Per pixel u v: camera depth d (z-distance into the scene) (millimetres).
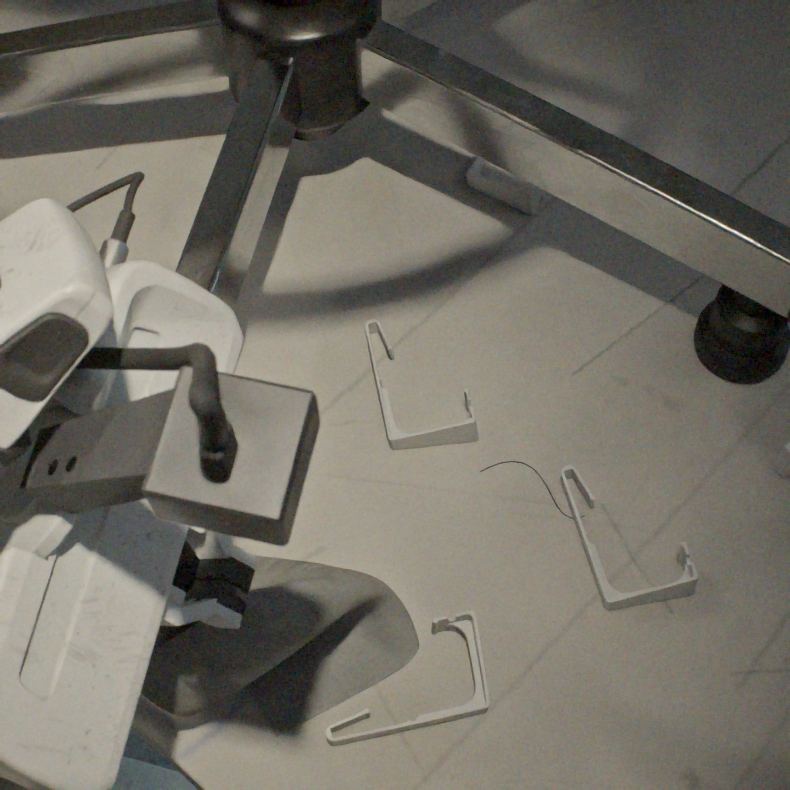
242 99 674
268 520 364
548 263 759
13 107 742
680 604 645
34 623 440
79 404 462
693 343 728
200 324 510
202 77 737
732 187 789
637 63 847
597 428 700
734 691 620
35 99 739
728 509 672
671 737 609
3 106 741
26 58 712
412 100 704
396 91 706
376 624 627
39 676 442
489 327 736
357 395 714
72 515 443
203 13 707
